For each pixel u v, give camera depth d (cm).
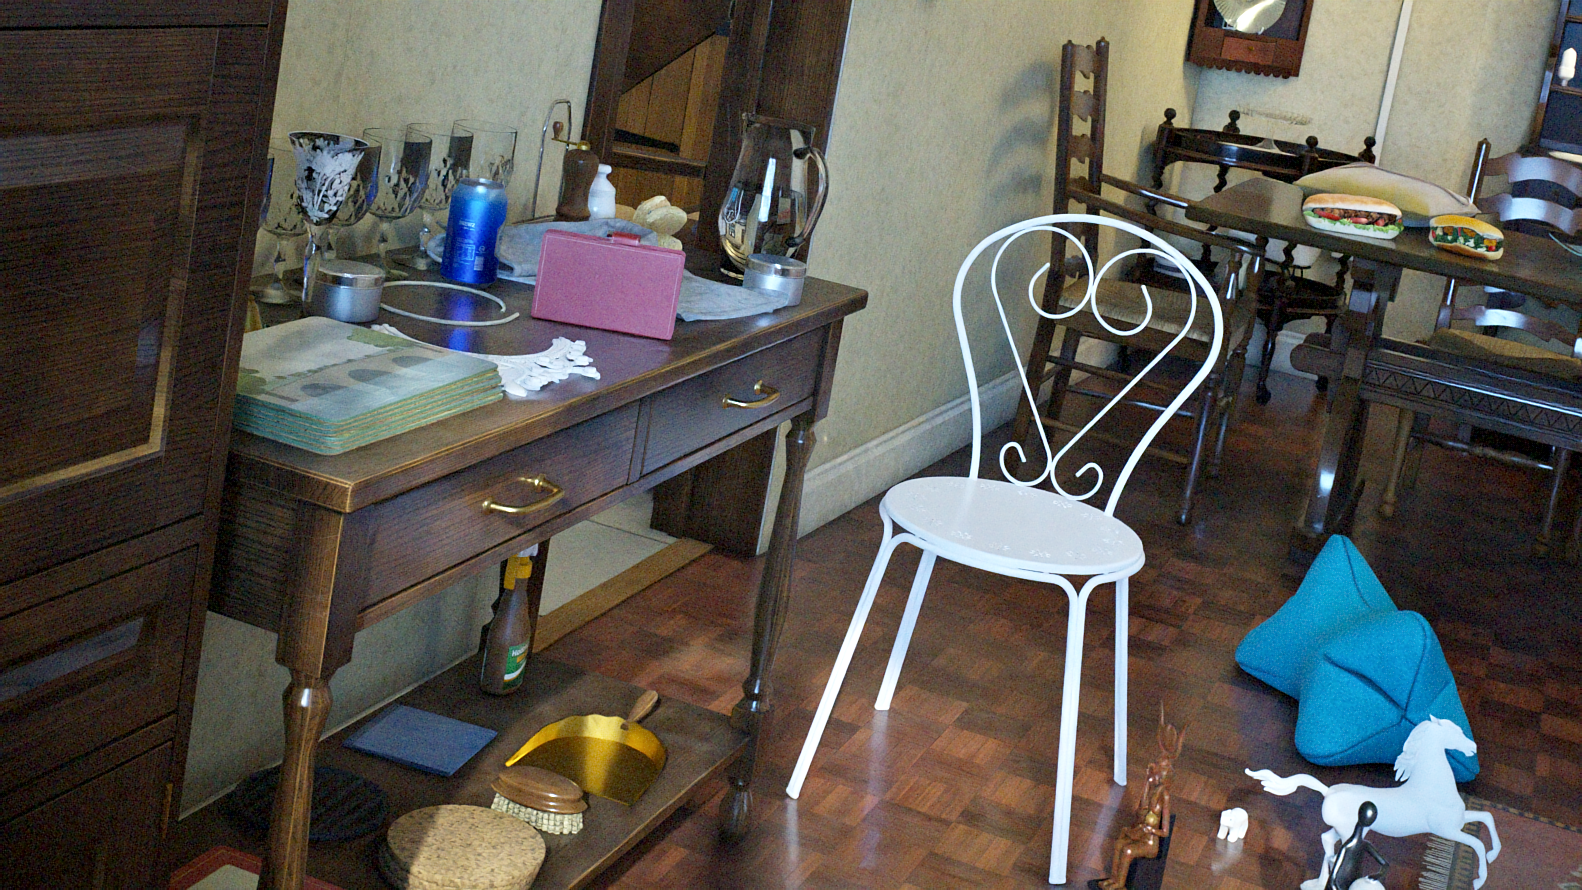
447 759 263.8
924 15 437.6
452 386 194.2
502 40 280.4
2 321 141.0
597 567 393.8
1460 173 663.5
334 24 242.9
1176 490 519.1
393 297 235.0
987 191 503.5
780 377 268.7
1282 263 624.5
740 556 414.1
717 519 416.1
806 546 427.2
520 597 288.2
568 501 216.2
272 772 251.0
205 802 251.4
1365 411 511.9
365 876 233.8
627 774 270.0
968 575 426.8
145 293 154.8
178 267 158.1
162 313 158.1
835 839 300.4
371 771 259.0
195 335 161.2
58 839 158.6
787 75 403.6
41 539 149.4
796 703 346.5
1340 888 272.2
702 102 654.7
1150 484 520.5
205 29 154.5
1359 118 673.0
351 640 179.1
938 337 492.9
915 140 449.0
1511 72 655.8
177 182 156.4
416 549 188.1
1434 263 449.4
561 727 277.6
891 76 427.5
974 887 293.2
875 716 346.9
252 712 257.8
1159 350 489.1
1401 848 331.1
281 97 236.2
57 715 156.0
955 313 341.5
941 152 466.3
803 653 369.0
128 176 150.0
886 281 451.3
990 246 515.3
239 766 257.7
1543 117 638.3
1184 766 348.6
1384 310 501.4
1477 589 479.5
